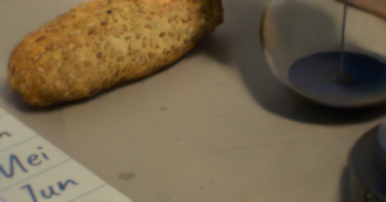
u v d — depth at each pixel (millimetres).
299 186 280
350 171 271
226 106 317
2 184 266
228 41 354
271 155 293
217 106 317
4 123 292
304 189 278
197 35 340
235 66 339
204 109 316
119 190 280
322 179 282
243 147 297
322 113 312
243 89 326
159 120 310
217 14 348
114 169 288
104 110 316
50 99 311
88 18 319
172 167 289
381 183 259
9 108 318
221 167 288
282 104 317
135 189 280
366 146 274
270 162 290
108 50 316
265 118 310
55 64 308
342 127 305
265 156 293
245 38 356
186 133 304
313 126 306
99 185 265
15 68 310
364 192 260
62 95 311
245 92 324
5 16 375
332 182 281
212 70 337
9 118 294
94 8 323
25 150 280
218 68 338
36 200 260
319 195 276
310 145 297
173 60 337
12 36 361
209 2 346
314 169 287
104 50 315
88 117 313
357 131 303
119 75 321
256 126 307
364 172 263
